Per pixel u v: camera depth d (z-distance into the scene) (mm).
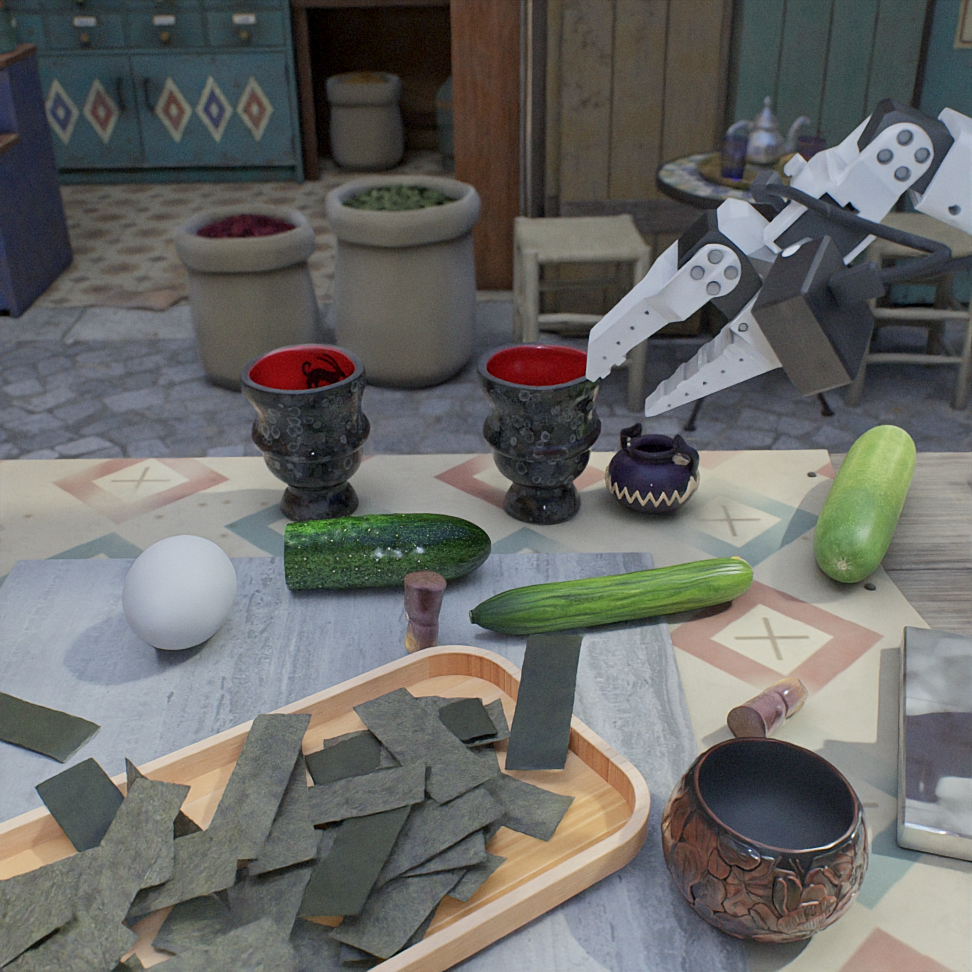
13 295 3392
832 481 878
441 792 550
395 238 2715
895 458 808
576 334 3223
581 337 3253
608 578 711
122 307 3489
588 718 642
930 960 503
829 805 538
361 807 546
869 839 564
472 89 3311
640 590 707
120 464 914
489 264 3556
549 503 823
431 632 675
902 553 791
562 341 3236
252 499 863
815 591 750
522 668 634
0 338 3294
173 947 494
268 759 576
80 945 470
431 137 5198
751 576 729
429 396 2919
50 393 2958
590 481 882
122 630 718
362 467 906
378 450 2662
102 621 726
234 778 569
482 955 506
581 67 2889
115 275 3762
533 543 805
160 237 4120
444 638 707
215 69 4519
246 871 531
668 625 720
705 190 2495
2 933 478
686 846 497
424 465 907
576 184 3027
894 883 540
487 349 3184
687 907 527
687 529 819
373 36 4994
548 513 823
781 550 794
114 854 509
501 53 3266
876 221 466
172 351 3197
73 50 4481
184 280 3710
